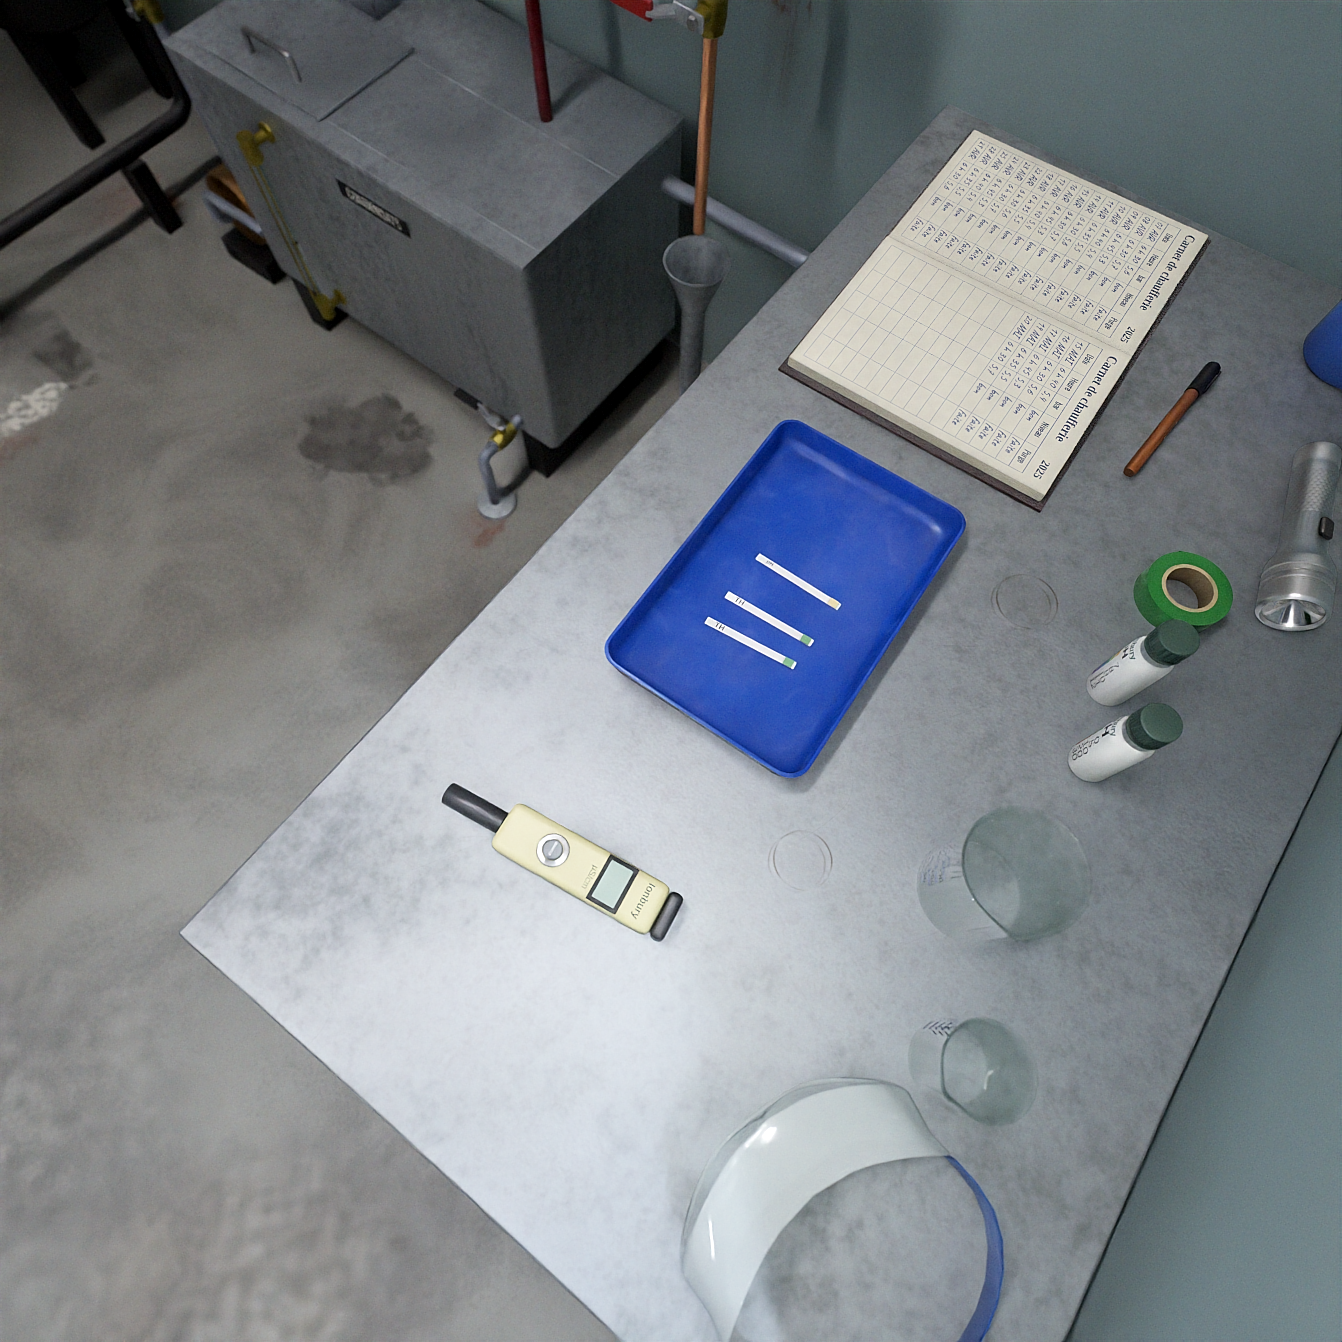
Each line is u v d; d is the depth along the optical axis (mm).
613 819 579
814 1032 533
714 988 541
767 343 739
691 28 925
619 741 600
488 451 1570
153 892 1419
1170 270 767
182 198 2000
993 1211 466
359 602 1628
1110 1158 512
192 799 1478
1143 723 516
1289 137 953
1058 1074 528
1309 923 550
